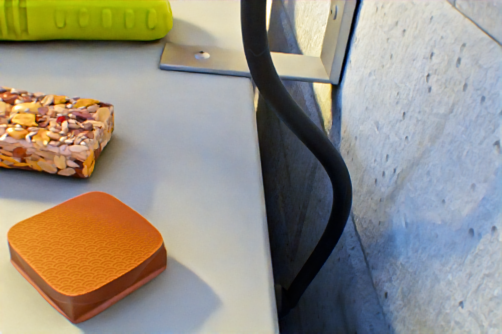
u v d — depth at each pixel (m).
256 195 0.181
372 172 0.210
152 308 0.135
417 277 0.161
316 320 0.282
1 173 0.174
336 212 0.194
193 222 0.165
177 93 0.238
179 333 0.129
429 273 0.153
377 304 0.203
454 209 0.141
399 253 0.176
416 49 0.175
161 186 0.179
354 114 0.241
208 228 0.164
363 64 0.232
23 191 0.167
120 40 0.283
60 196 0.168
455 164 0.143
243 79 0.259
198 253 0.154
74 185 0.173
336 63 0.260
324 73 0.270
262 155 0.572
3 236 0.149
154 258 0.142
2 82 0.227
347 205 0.190
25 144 0.168
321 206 0.291
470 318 0.128
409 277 0.167
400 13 0.192
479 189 0.129
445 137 0.150
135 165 0.187
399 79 0.188
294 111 0.153
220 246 0.158
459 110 0.142
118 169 0.184
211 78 0.256
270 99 0.149
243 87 0.251
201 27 0.314
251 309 0.139
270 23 0.582
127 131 0.205
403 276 0.172
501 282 0.117
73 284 0.126
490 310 0.120
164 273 0.146
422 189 0.162
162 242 0.142
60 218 0.144
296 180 0.367
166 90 0.239
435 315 0.147
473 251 0.130
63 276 0.127
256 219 0.170
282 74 0.263
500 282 0.117
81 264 0.131
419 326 0.156
